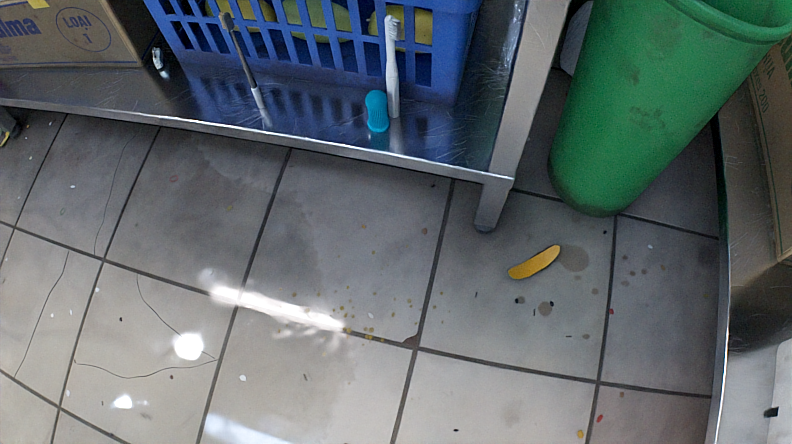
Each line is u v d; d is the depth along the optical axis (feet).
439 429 2.385
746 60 1.349
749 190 2.097
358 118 2.307
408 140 2.251
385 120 2.238
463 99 2.328
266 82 2.418
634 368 2.439
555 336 2.536
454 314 2.609
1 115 2.984
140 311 2.666
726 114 2.275
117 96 2.459
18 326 2.637
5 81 2.630
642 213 2.779
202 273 2.744
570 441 2.318
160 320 2.644
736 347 1.810
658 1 1.338
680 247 2.686
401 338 2.572
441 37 1.884
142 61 2.510
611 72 1.791
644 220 2.767
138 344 2.591
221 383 2.504
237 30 2.484
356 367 2.523
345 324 2.610
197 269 2.754
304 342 2.580
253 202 2.901
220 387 2.495
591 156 2.292
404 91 2.299
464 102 2.321
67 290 2.727
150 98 2.432
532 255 2.713
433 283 2.680
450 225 2.799
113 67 2.552
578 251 2.709
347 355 2.548
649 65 1.582
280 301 2.668
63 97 2.500
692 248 2.679
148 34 2.484
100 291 2.719
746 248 1.982
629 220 2.766
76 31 2.246
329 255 2.759
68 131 3.208
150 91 2.451
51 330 2.627
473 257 2.723
